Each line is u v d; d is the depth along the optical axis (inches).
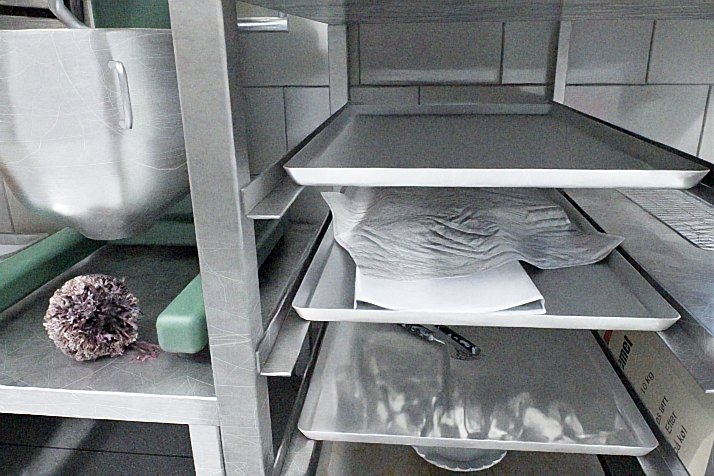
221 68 15.73
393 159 25.55
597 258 28.68
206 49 15.58
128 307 28.56
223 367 19.19
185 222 41.18
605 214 36.89
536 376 29.10
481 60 44.75
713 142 45.05
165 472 41.60
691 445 28.26
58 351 28.60
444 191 38.94
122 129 26.40
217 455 26.89
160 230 41.52
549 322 21.81
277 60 46.36
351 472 30.70
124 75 24.27
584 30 43.21
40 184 27.07
